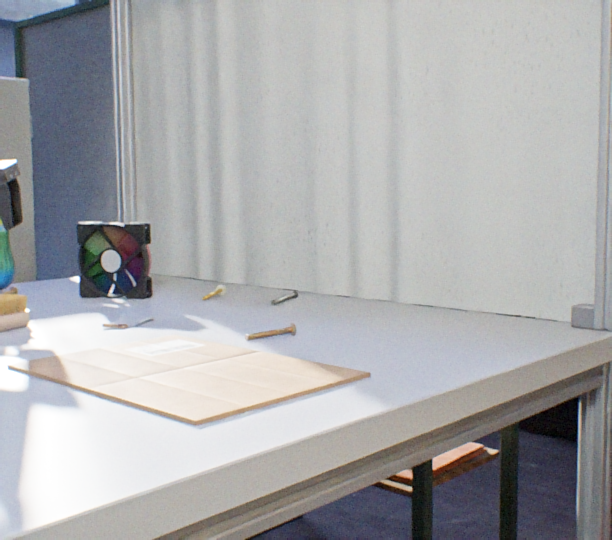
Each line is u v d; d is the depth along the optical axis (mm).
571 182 1053
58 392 732
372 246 1283
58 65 2723
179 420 641
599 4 1011
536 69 1076
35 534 444
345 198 1314
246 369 796
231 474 546
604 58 976
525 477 2630
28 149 2243
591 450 1021
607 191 990
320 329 1031
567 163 1054
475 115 1139
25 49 2862
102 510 474
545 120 1072
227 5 1465
